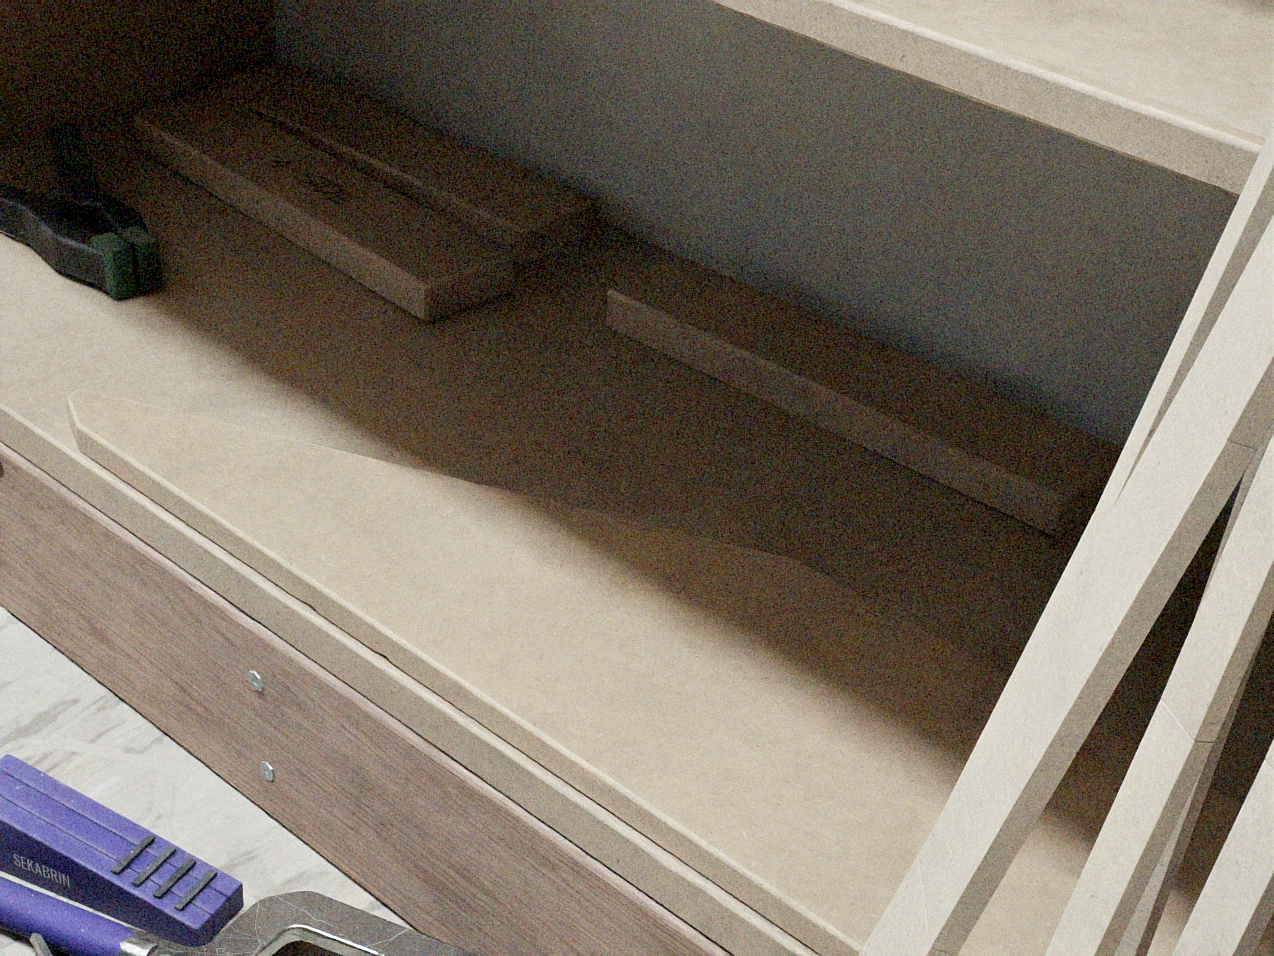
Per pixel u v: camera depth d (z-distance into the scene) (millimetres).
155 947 750
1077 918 414
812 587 770
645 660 729
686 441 876
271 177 1028
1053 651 426
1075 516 831
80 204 994
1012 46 492
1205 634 384
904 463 865
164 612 834
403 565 770
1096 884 409
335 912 766
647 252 1022
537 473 850
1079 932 413
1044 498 823
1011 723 437
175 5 1127
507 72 1063
